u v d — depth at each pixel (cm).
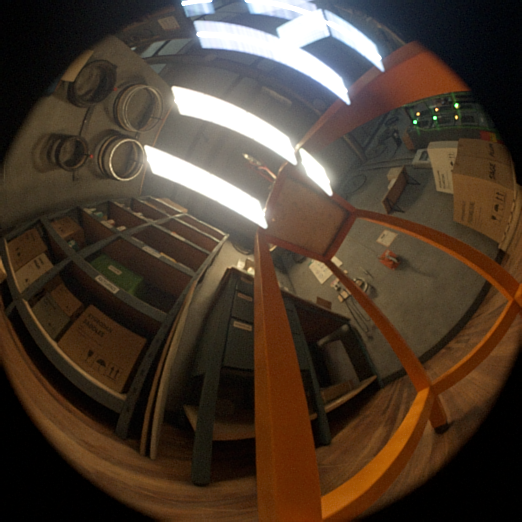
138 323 54.7
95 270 31.8
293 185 42.1
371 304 28.6
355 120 5.8
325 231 52.9
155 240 102.1
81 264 26.1
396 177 86.7
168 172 248.5
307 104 121.6
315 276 223.5
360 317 107.4
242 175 277.4
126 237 59.8
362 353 87.1
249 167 168.7
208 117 149.1
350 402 51.0
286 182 41.5
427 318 43.6
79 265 24.9
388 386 39.8
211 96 136.5
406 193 88.3
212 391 20.8
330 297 169.6
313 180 37.9
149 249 68.3
